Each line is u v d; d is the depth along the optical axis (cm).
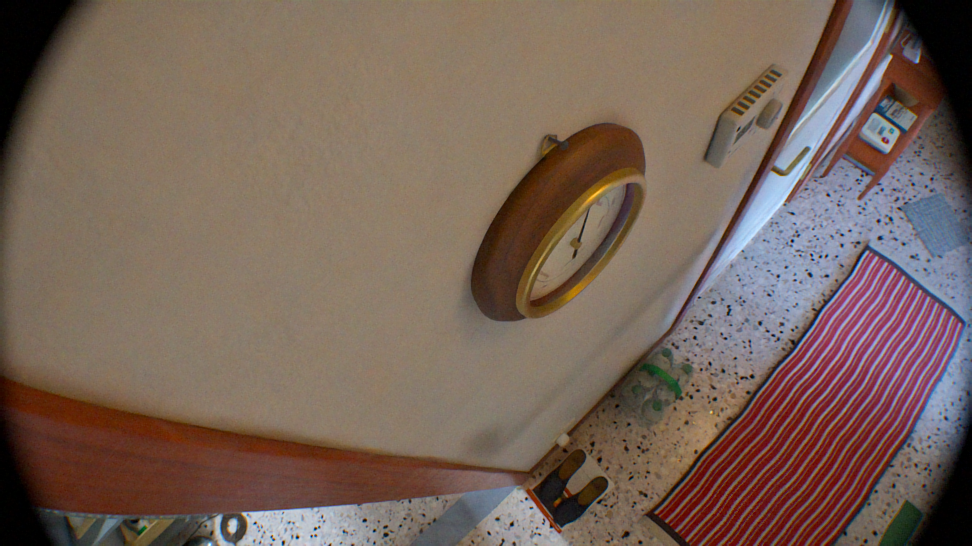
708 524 157.0
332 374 28.5
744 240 178.4
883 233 185.6
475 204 26.9
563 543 165.7
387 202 21.6
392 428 42.0
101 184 12.2
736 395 173.9
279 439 29.2
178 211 14.6
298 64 14.3
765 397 170.1
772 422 166.1
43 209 11.3
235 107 13.8
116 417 17.2
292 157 16.5
